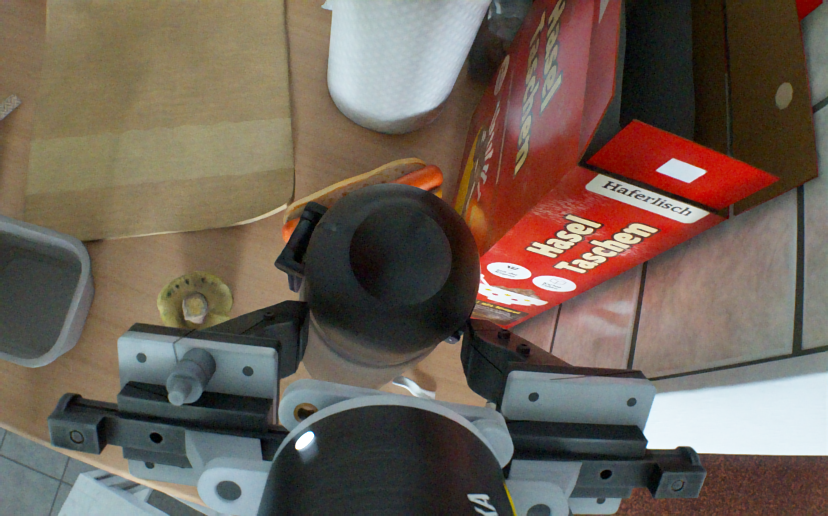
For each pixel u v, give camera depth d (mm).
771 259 174
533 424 147
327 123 458
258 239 418
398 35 340
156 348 137
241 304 401
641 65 295
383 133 464
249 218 411
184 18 458
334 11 374
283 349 191
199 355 135
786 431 215
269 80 455
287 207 430
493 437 124
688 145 167
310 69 470
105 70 430
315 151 448
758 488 1381
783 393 162
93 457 349
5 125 403
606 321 283
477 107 466
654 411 245
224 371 140
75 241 336
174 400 122
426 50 357
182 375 126
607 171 214
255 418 135
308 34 481
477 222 333
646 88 278
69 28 433
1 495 1036
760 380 160
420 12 318
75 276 379
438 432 109
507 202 274
